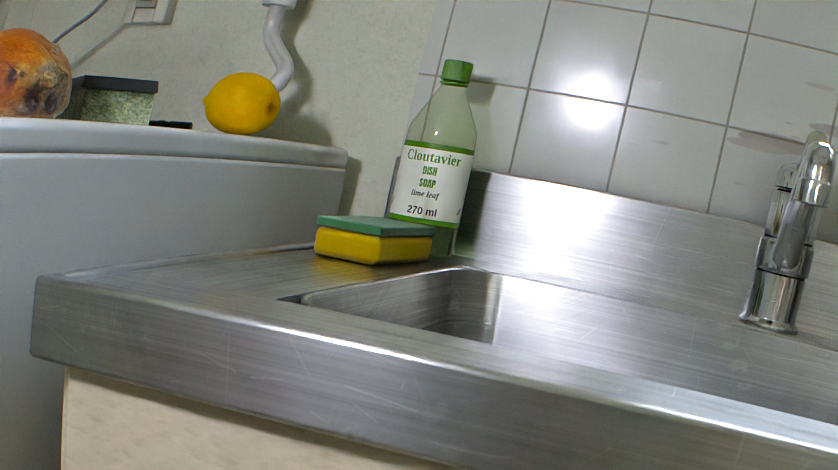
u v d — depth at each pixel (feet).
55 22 2.976
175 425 1.461
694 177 2.940
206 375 1.363
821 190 2.033
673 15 2.808
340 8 2.903
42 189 1.456
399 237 2.421
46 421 1.674
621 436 1.323
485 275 2.727
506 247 3.015
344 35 2.929
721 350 2.729
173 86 3.019
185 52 2.982
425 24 2.899
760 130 2.881
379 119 2.998
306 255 2.306
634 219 2.954
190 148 1.962
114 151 1.664
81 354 1.378
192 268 1.779
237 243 2.349
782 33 2.790
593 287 2.872
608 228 2.969
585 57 2.870
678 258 2.973
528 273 2.889
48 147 1.432
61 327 1.370
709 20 2.801
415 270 2.404
